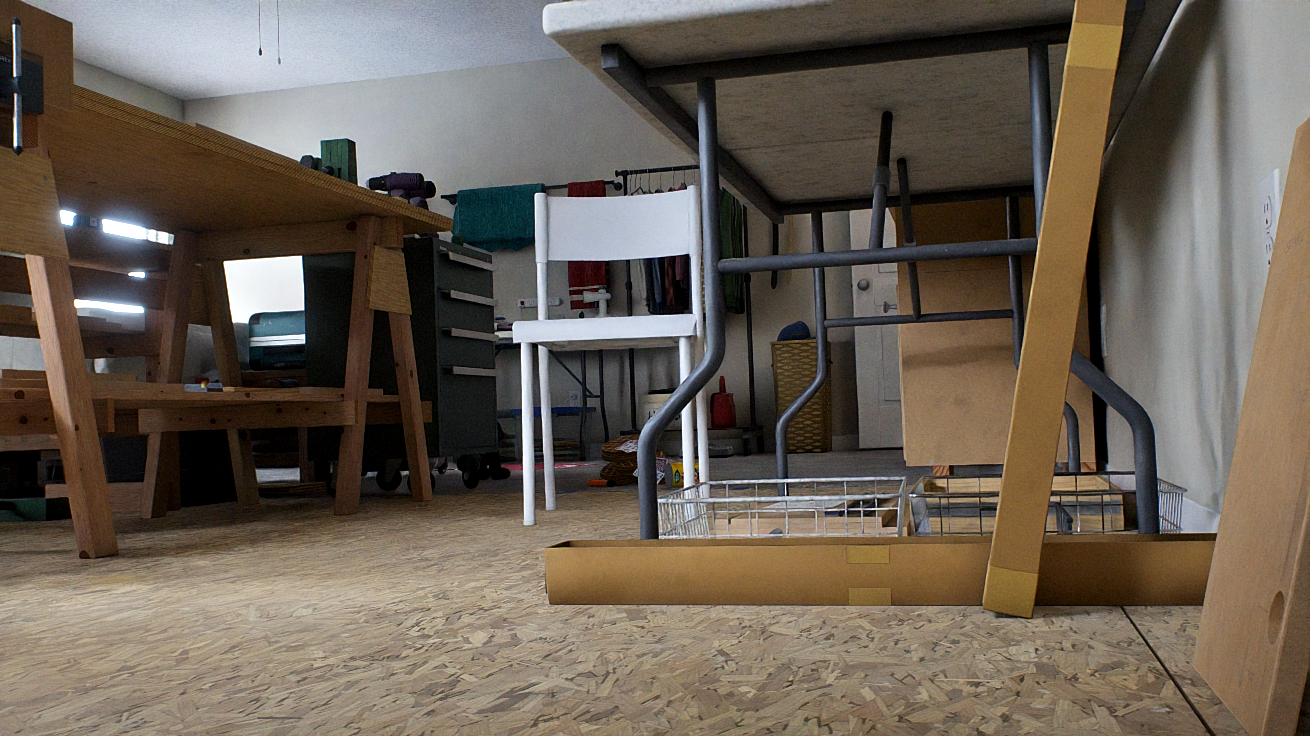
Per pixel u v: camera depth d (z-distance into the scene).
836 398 7.198
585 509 3.174
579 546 1.628
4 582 2.011
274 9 6.610
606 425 7.414
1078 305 1.316
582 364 7.046
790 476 4.440
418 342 3.973
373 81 7.994
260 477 6.236
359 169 8.001
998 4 1.486
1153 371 2.066
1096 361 3.030
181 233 3.641
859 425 6.982
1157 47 1.705
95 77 7.500
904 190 2.416
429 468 3.999
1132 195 2.225
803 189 2.674
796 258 1.617
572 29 1.536
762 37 1.583
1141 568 1.374
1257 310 1.290
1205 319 1.582
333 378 4.045
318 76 7.893
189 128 2.580
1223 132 1.418
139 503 3.731
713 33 1.559
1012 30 1.558
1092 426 2.839
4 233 2.146
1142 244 2.126
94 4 6.433
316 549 2.374
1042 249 1.327
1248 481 0.960
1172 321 1.844
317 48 7.313
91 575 2.067
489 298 4.320
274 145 8.159
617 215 3.224
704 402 3.123
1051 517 2.166
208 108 8.291
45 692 1.124
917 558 1.434
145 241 3.673
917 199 2.738
